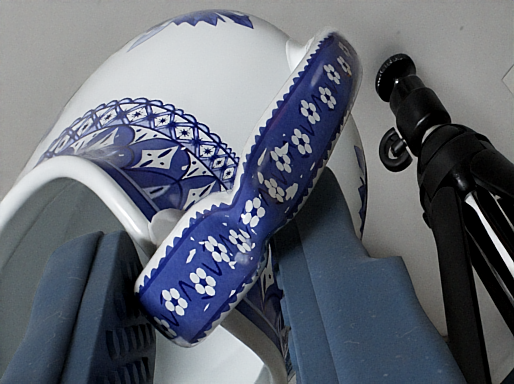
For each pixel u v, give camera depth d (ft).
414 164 1.570
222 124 0.450
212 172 0.430
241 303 0.395
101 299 0.284
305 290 0.262
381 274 0.257
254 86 0.475
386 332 0.227
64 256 0.319
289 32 1.190
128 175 0.385
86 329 0.266
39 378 0.238
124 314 0.297
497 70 1.541
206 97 0.455
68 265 0.310
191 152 0.428
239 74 0.474
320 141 0.313
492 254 1.109
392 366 0.211
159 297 0.298
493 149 1.158
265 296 0.420
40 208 0.415
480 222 1.132
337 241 0.287
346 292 0.250
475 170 1.117
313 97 0.323
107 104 0.456
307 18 1.193
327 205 0.319
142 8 1.027
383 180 1.543
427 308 1.959
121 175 0.381
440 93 1.483
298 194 0.286
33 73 0.994
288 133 0.299
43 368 0.243
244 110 0.463
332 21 1.225
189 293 0.293
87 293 0.290
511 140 1.720
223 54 0.478
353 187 0.524
